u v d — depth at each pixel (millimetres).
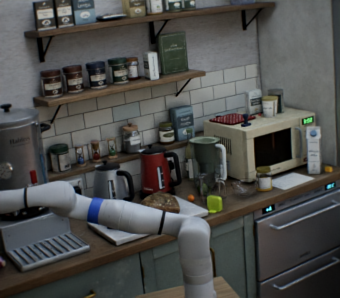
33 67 2697
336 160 3080
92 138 2919
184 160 3121
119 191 2692
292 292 2941
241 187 2900
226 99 3325
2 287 2105
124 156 2934
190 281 1804
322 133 3117
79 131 2874
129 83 2819
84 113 2871
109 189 2673
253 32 3356
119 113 2975
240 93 3372
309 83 3113
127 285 2414
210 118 3288
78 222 2656
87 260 2270
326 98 3035
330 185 2978
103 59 2882
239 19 3286
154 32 2999
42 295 2210
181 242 1770
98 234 2505
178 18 3070
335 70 2937
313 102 3120
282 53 3231
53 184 1798
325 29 2928
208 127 3091
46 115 2766
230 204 2697
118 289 2394
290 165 3043
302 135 3052
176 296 2029
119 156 2943
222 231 2639
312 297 3036
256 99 3118
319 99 3078
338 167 3046
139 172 2984
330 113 3035
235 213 2631
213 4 3173
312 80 3089
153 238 2417
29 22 2645
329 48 2936
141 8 2809
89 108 2881
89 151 2922
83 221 2662
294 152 3042
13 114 2333
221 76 3278
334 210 3000
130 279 2417
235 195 2802
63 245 2366
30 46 2670
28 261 2246
